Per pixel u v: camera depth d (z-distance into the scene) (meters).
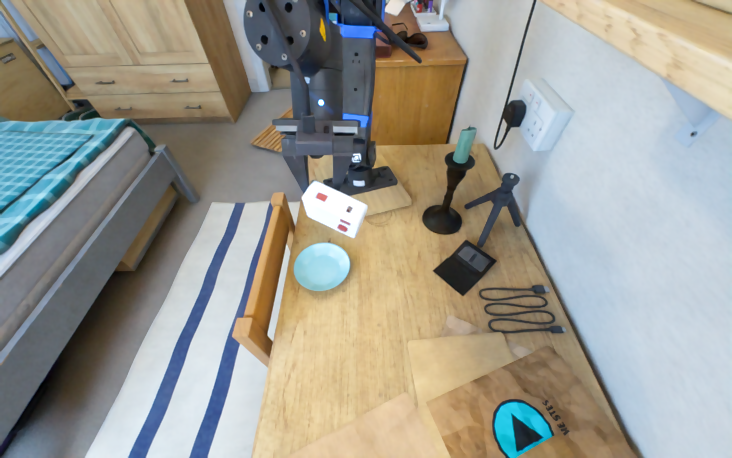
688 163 0.339
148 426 1.047
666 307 0.367
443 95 1.128
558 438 0.407
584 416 0.425
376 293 0.566
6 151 1.211
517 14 0.710
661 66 0.172
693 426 0.338
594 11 0.221
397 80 1.084
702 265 0.327
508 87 0.759
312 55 0.253
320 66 0.286
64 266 1.054
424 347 0.495
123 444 1.013
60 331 1.001
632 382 0.415
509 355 0.482
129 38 1.921
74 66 2.059
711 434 0.320
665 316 0.368
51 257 1.008
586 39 0.491
